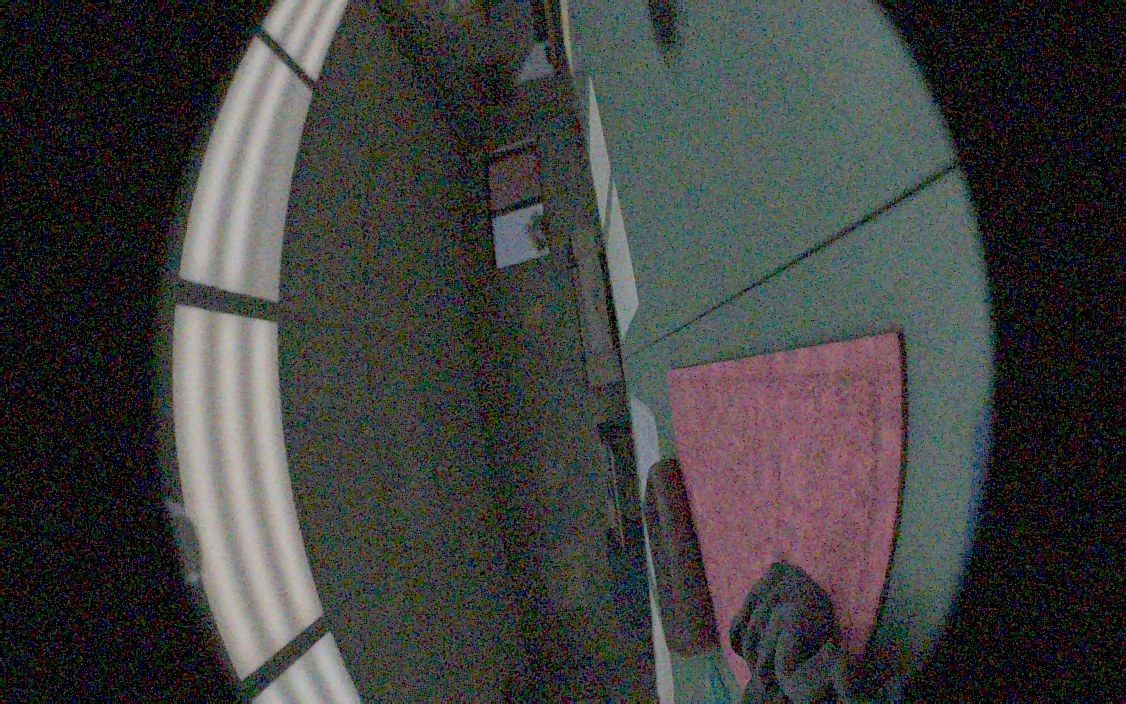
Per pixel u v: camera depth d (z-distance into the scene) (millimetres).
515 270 3156
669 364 326
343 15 844
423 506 1771
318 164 976
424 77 2098
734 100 105
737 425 167
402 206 1889
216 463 415
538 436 3112
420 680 1205
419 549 1612
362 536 1145
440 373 2339
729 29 85
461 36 1837
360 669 828
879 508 54
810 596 84
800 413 102
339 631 800
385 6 1219
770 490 130
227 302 508
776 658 72
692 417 256
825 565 81
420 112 2141
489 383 3161
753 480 149
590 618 3041
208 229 371
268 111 548
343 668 731
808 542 95
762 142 96
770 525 130
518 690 2457
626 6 191
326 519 934
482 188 3205
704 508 243
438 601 1659
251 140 498
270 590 524
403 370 1793
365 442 1317
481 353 3172
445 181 2749
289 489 754
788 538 112
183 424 286
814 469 93
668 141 203
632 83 248
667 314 305
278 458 725
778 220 101
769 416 128
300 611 633
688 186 188
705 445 229
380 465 1408
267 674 355
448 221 2789
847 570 67
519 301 3147
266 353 714
